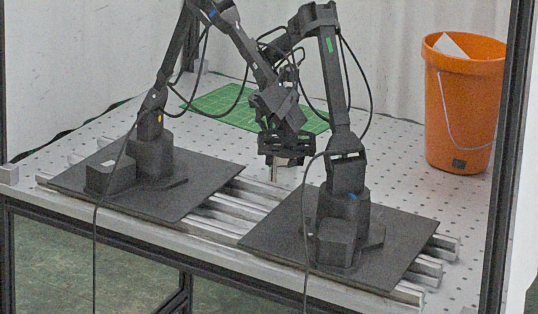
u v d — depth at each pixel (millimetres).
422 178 2954
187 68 3634
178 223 2514
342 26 3394
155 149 2641
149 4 3375
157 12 3453
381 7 3314
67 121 3082
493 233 2149
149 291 4309
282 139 2567
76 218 2651
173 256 2551
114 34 3250
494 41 3064
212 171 2759
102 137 2931
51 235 4683
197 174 2735
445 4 3230
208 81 3562
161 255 2561
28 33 2855
